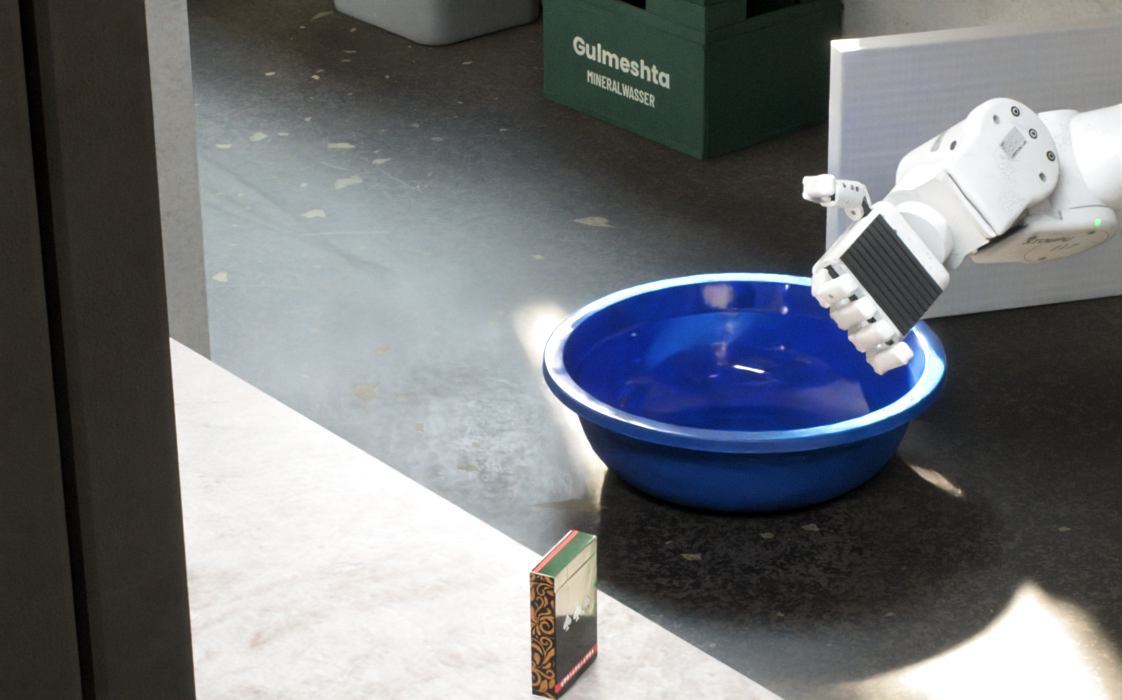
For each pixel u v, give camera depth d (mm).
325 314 4259
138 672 530
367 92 5101
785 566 3567
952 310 4210
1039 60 4086
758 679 3333
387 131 4928
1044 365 4066
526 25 5412
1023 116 2192
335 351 4144
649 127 4862
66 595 512
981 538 3623
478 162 4793
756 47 4774
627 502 3723
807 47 4849
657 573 3557
